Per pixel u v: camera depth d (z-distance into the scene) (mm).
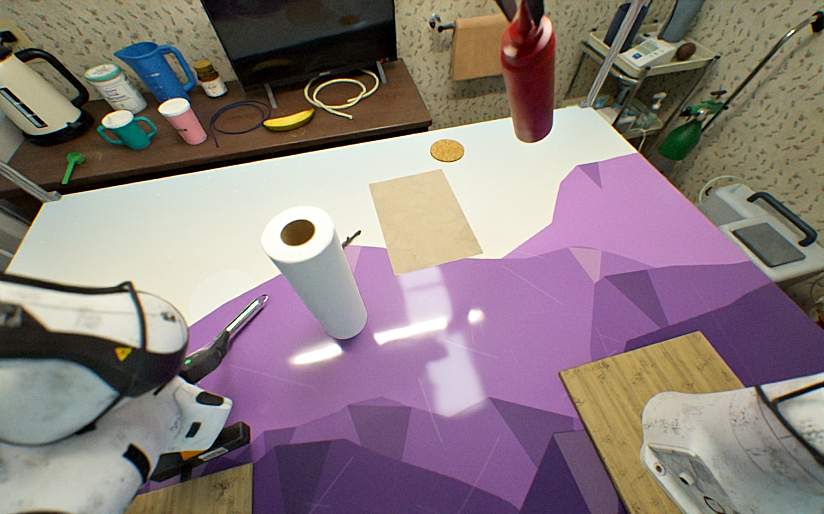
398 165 845
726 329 576
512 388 525
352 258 677
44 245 711
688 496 425
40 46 949
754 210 1036
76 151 918
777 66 1065
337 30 976
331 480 458
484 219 733
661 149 1261
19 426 222
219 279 653
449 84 1380
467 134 916
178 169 918
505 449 477
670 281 634
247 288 640
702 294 616
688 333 573
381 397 520
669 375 521
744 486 358
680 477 418
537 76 320
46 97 882
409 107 1019
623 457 459
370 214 748
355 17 967
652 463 446
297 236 397
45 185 847
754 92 1139
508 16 292
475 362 550
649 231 706
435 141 900
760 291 618
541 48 293
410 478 458
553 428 491
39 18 900
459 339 573
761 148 1154
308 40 967
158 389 339
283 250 349
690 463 403
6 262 991
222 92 1063
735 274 640
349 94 1070
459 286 635
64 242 715
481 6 1158
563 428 491
